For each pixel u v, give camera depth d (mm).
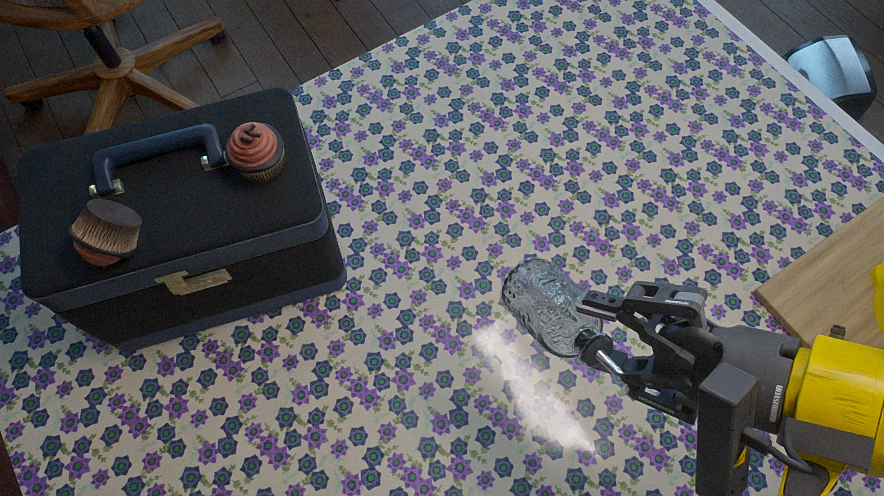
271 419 814
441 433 806
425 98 1041
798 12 2203
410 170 980
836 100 1576
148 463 790
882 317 846
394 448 798
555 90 1048
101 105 1856
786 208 950
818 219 941
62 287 655
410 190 964
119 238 627
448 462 791
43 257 667
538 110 1030
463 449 797
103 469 787
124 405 822
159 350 854
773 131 1011
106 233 618
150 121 746
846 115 1029
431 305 882
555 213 946
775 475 783
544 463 790
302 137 739
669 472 785
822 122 1019
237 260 717
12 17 1504
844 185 967
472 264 910
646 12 1125
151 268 670
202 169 716
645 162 986
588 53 1083
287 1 2229
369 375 839
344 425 811
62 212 691
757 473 785
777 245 923
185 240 676
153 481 781
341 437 804
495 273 903
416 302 884
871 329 849
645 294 507
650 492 775
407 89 1050
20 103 1980
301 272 793
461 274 903
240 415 816
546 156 991
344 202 955
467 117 1024
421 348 855
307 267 786
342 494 774
